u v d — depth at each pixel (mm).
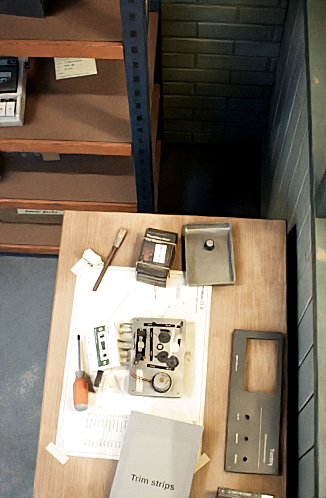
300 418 1577
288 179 1968
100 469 1534
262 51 2294
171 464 1498
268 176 2473
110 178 2220
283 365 1618
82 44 1525
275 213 2230
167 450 1509
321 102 1580
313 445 1414
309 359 1509
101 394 1595
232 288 1687
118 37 1530
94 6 1562
